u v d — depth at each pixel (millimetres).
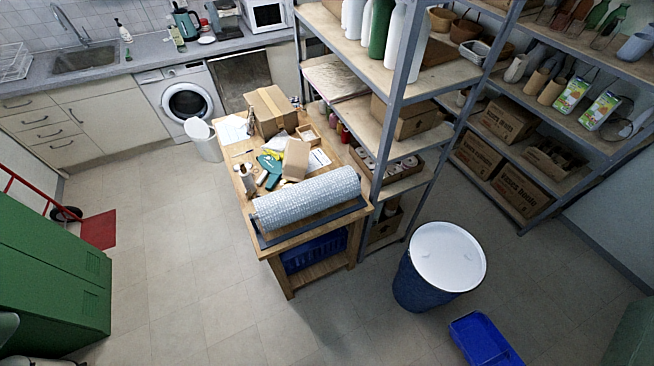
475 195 2488
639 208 1806
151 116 2504
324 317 1842
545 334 1783
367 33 1093
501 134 2140
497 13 1767
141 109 2421
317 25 1279
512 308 1883
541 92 1873
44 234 1533
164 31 2525
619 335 1726
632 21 1538
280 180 1453
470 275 1326
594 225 2091
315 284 1980
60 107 2146
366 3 1037
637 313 1747
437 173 1492
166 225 2281
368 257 2111
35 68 2104
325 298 1919
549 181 1895
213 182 2572
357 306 1887
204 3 2517
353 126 1301
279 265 1400
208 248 2153
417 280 1394
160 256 2110
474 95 1087
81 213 2269
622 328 1753
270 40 2445
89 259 1826
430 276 1324
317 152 1585
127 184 2553
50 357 1642
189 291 1946
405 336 1773
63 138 2311
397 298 1854
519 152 2073
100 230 2241
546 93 1739
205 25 2484
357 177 1217
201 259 2096
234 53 2398
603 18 1641
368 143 1227
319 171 1494
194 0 2468
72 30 2254
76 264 1684
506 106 2067
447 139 1263
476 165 2446
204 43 2333
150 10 2382
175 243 2179
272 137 1618
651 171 1688
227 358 1694
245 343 1745
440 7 2490
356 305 1891
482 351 1576
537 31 1599
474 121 2303
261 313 1857
